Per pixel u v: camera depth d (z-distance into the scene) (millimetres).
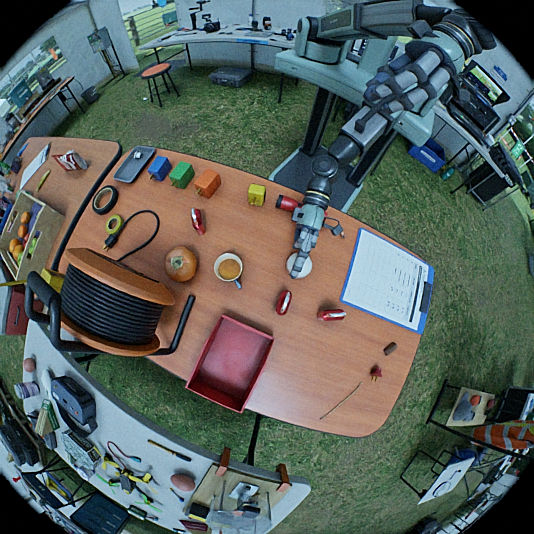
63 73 1007
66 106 1507
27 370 362
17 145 1072
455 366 1154
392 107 147
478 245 1438
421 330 506
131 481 341
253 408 455
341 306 519
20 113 691
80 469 278
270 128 1553
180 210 560
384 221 1404
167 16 1979
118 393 1064
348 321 511
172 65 1928
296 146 1520
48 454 715
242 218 559
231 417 1084
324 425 447
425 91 108
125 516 599
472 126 790
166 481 373
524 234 1636
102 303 257
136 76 1894
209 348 476
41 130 1397
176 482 339
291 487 379
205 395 392
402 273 541
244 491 356
